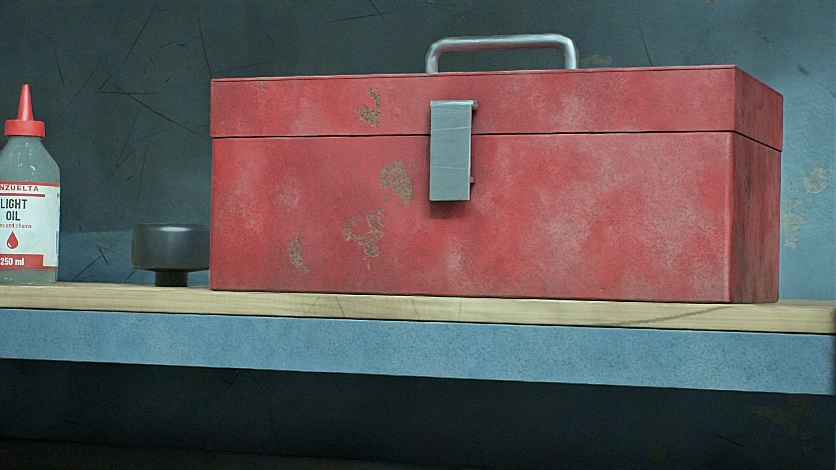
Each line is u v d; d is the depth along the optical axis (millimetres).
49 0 2132
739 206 1226
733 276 1209
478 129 1276
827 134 1771
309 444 1980
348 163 1315
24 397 2128
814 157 1775
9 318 1374
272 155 1340
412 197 1294
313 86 1328
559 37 1354
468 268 1276
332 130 1321
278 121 1339
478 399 1905
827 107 1772
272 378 2001
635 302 1207
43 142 2129
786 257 1783
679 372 1169
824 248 1769
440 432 1920
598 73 1243
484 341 1223
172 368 2051
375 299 1261
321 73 1989
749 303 1279
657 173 1224
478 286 1272
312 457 1977
